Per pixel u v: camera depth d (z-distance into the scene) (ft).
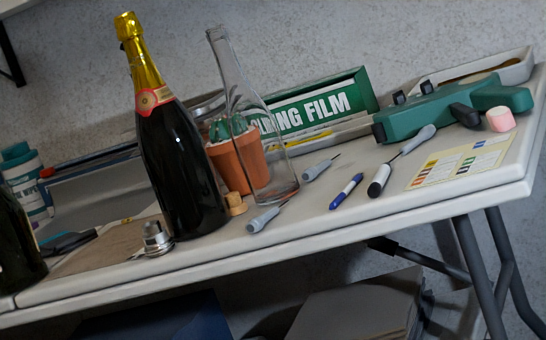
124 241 5.173
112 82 6.831
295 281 6.862
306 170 4.951
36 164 6.790
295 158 5.660
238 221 4.728
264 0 6.342
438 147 4.690
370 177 4.616
